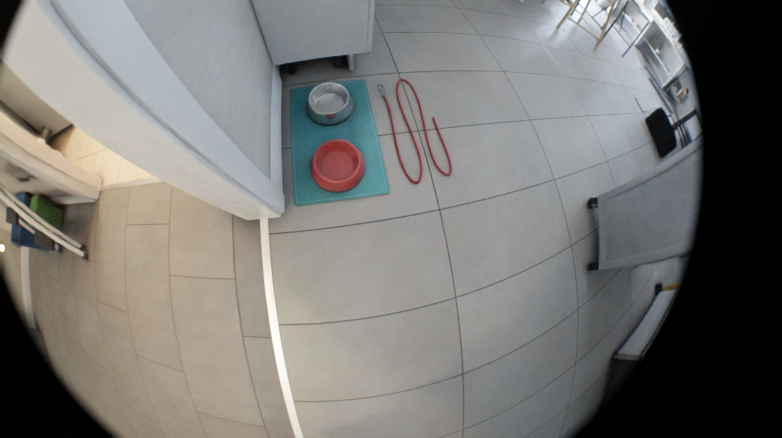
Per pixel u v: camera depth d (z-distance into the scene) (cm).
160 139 24.1
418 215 73.3
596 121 86.8
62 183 54.4
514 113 88.5
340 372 53.5
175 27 24.9
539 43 112.4
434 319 59.4
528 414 33.5
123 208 75.9
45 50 6.7
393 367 53.5
